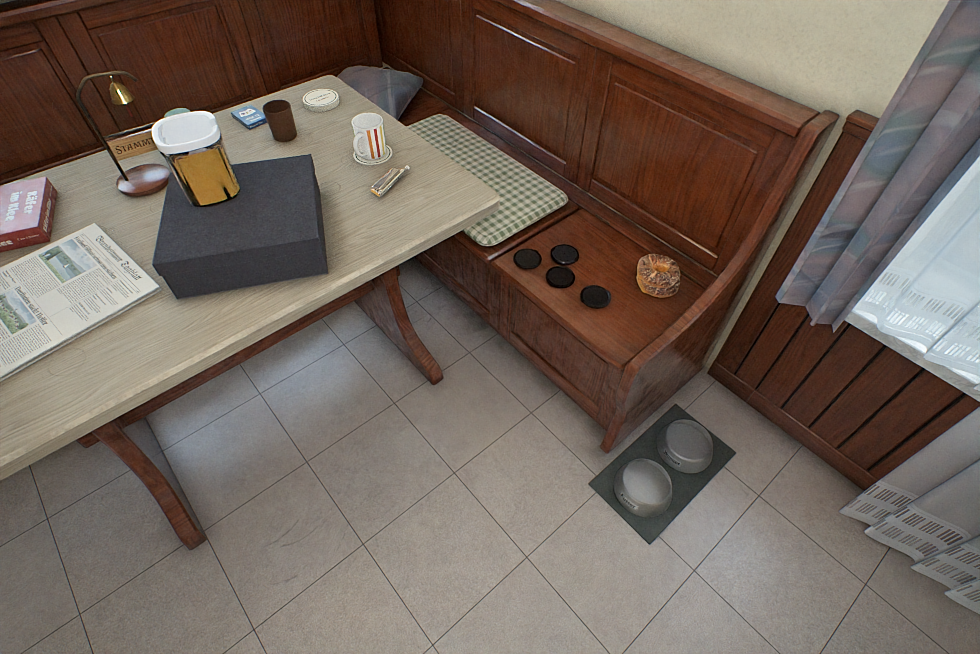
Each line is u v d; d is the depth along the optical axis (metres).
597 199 1.944
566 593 1.463
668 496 1.580
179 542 1.537
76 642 1.376
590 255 1.658
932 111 0.926
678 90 1.399
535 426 1.788
